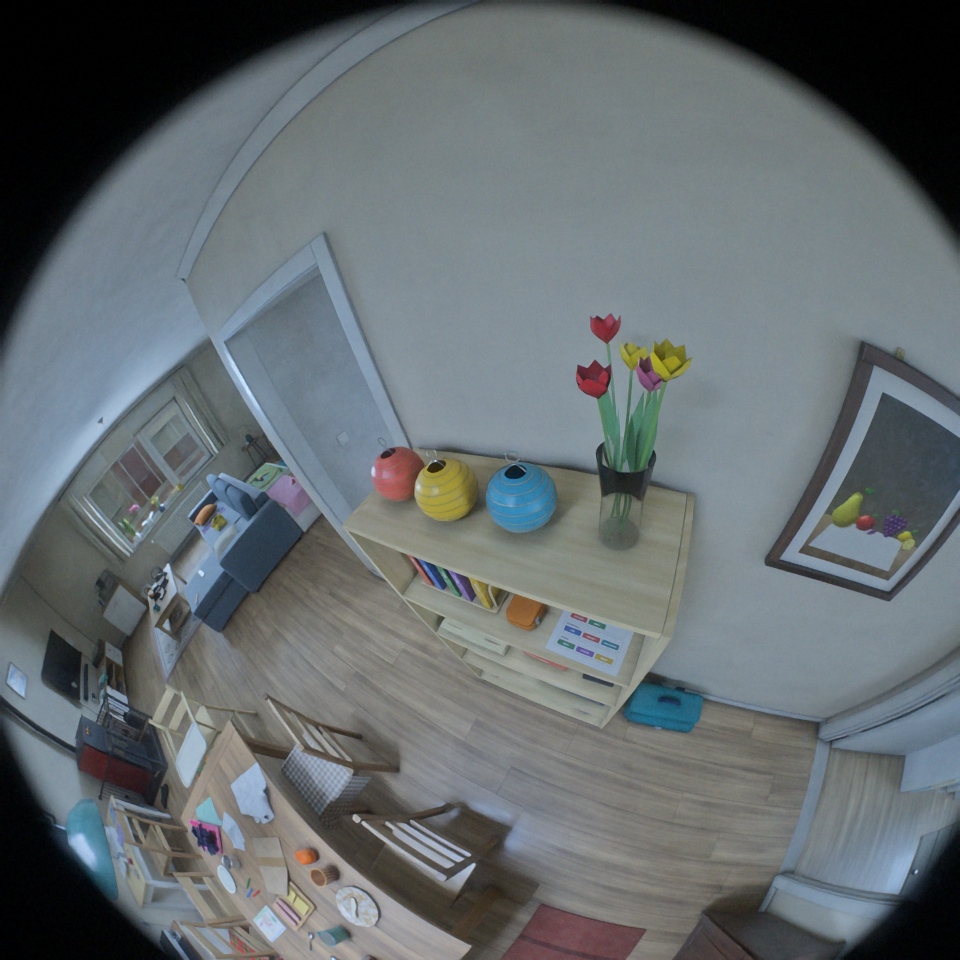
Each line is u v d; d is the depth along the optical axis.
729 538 0.670
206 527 3.141
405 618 2.254
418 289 0.544
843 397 0.306
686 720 1.210
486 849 0.983
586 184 0.277
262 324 1.182
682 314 0.385
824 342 0.272
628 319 0.438
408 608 2.308
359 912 0.512
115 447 1.594
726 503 0.608
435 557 0.643
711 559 0.751
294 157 0.269
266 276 0.616
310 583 2.673
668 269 0.339
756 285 0.282
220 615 2.410
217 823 0.686
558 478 0.728
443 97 0.169
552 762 1.458
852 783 0.720
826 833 0.600
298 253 0.517
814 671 0.839
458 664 1.954
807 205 0.130
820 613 0.647
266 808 0.780
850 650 0.654
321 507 1.984
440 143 0.261
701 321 0.377
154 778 1.252
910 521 0.308
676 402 0.510
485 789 1.409
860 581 0.484
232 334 0.918
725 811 1.011
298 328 1.388
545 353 0.562
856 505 0.395
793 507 0.511
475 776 1.467
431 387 0.760
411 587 1.055
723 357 0.401
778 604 0.725
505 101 0.171
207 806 0.745
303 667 2.094
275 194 0.364
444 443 0.910
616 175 0.247
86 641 1.835
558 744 1.520
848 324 0.221
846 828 0.532
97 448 1.973
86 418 0.954
